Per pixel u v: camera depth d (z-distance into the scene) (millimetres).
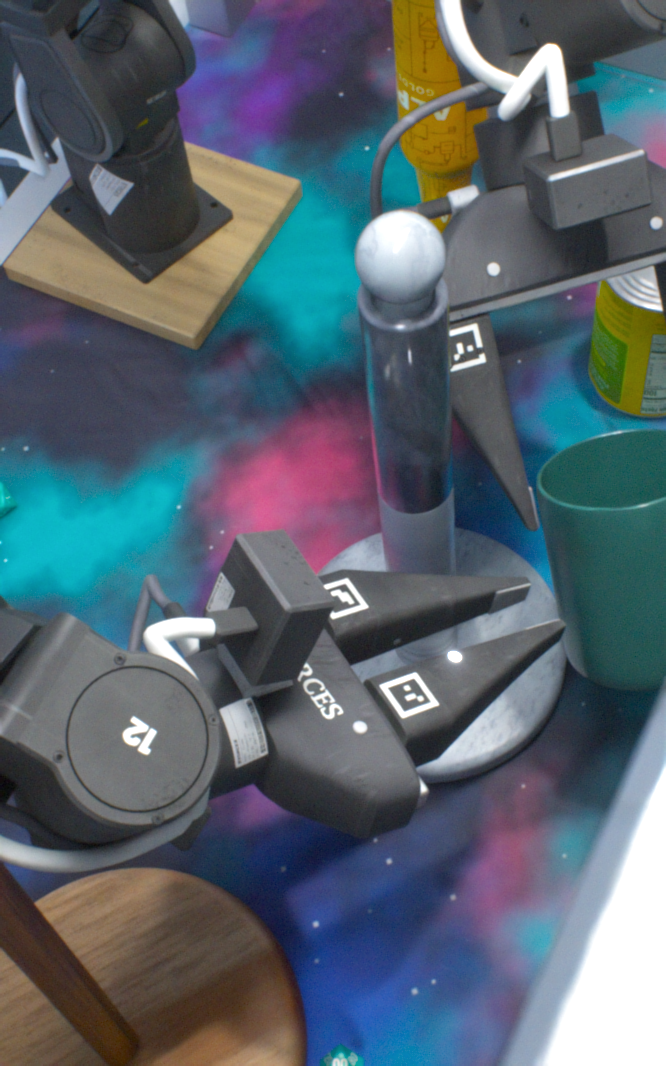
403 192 1040
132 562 902
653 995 63
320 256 1016
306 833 807
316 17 1134
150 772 498
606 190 615
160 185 955
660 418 929
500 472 712
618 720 828
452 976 764
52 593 895
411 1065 743
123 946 764
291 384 963
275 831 809
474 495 910
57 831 528
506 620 844
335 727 587
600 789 808
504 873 789
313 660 609
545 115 662
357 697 600
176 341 983
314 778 579
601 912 65
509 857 793
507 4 647
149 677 506
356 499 914
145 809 494
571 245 682
